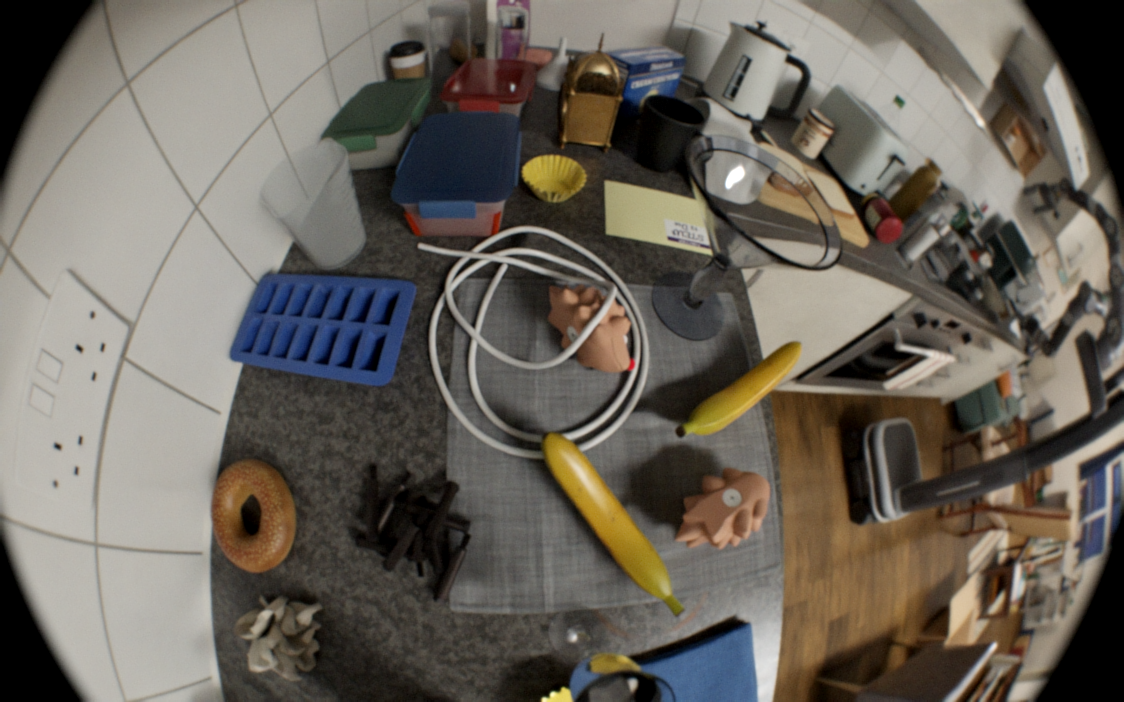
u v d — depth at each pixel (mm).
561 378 329
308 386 294
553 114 521
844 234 498
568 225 410
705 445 318
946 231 399
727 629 246
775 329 810
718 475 307
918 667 506
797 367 1022
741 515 235
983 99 320
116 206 96
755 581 267
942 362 735
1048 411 1347
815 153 617
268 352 286
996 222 711
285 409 281
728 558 275
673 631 245
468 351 329
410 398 305
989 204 654
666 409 329
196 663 124
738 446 321
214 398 249
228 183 225
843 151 562
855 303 667
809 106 706
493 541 264
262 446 262
